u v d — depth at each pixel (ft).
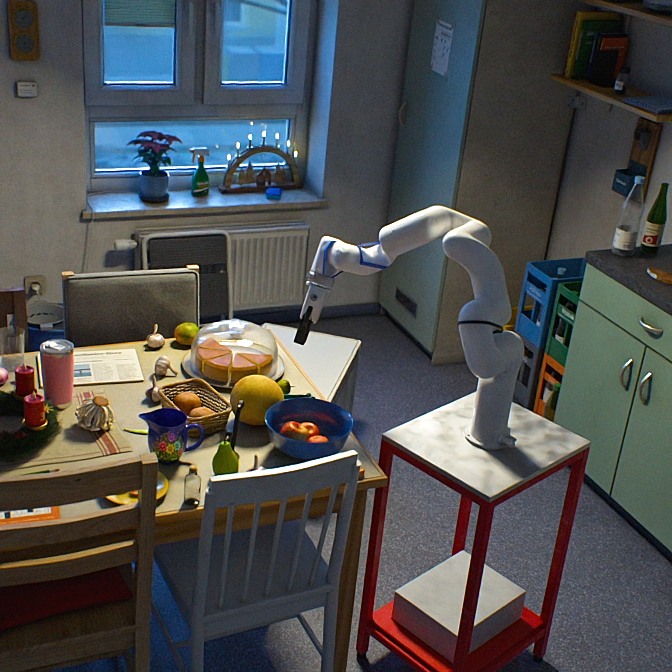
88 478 7.443
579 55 13.960
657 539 12.124
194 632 8.576
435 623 9.758
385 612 10.273
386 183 16.751
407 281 16.517
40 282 15.229
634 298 12.054
